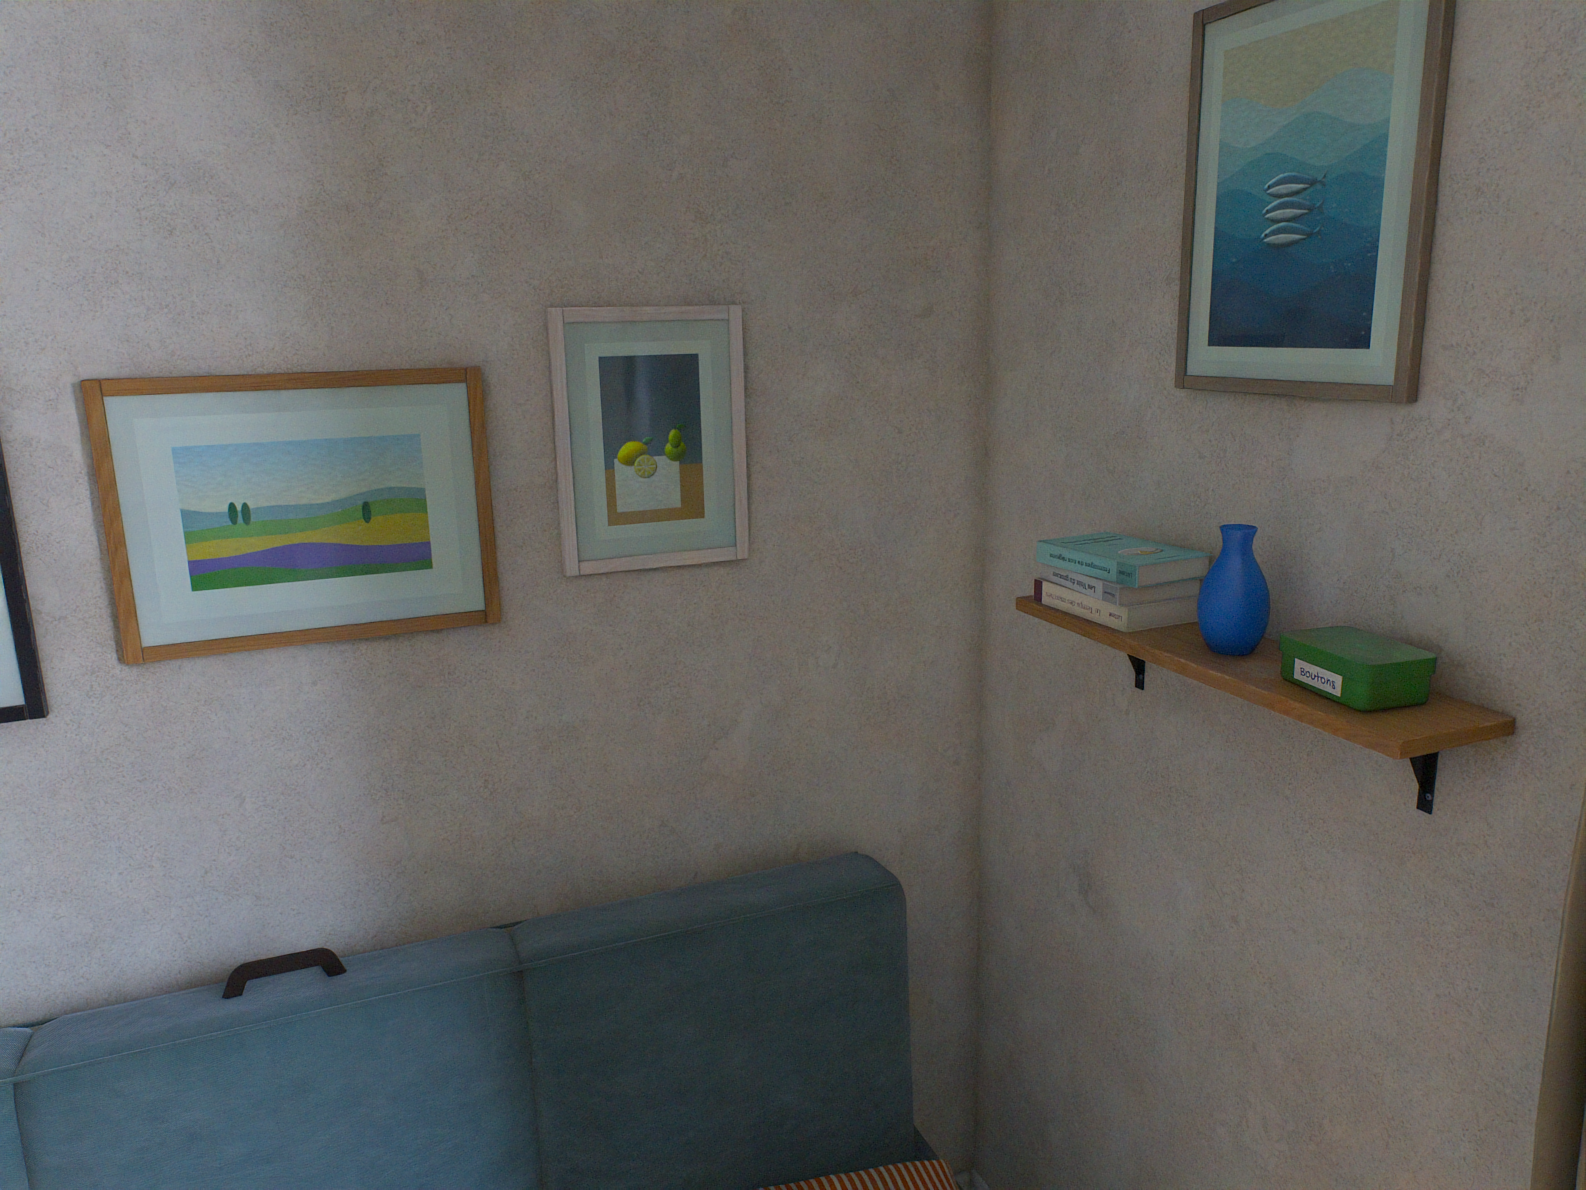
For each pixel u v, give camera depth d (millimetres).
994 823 2131
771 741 1980
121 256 1482
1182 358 1514
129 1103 1488
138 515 1537
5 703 1522
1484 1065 1227
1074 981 1939
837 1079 1887
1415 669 1169
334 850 1736
